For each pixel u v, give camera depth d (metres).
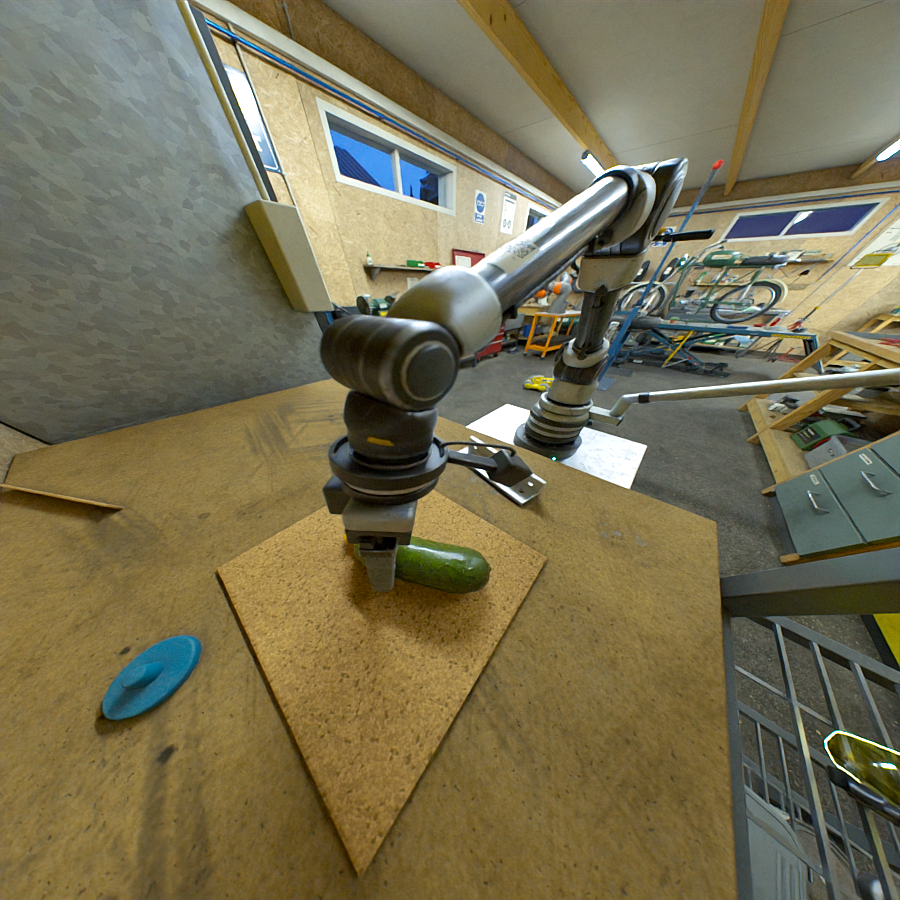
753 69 1.454
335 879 0.113
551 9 1.274
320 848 0.120
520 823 0.126
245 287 0.554
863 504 0.867
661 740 0.149
